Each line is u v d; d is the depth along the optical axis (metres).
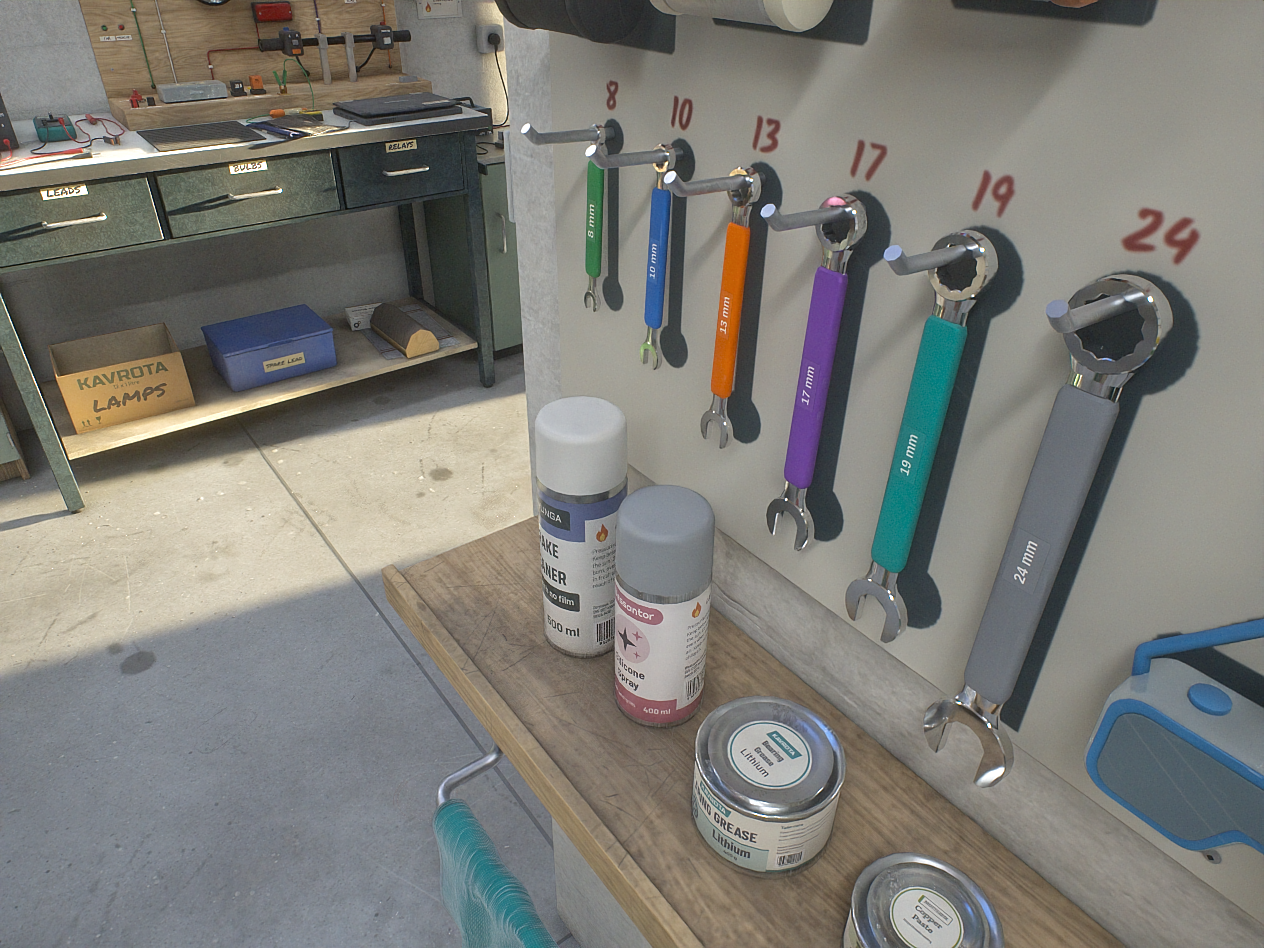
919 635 0.524
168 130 2.246
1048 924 0.505
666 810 0.566
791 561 0.601
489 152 2.781
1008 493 0.442
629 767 0.594
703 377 0.614
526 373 0.881
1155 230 0.347
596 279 0.653
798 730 0.550
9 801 1.575
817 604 0.625
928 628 0.516
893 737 0.604
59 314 2.606
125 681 1.822
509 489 2.443
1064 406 0.377
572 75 0.625
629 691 0.615
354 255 3.077
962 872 0.484
